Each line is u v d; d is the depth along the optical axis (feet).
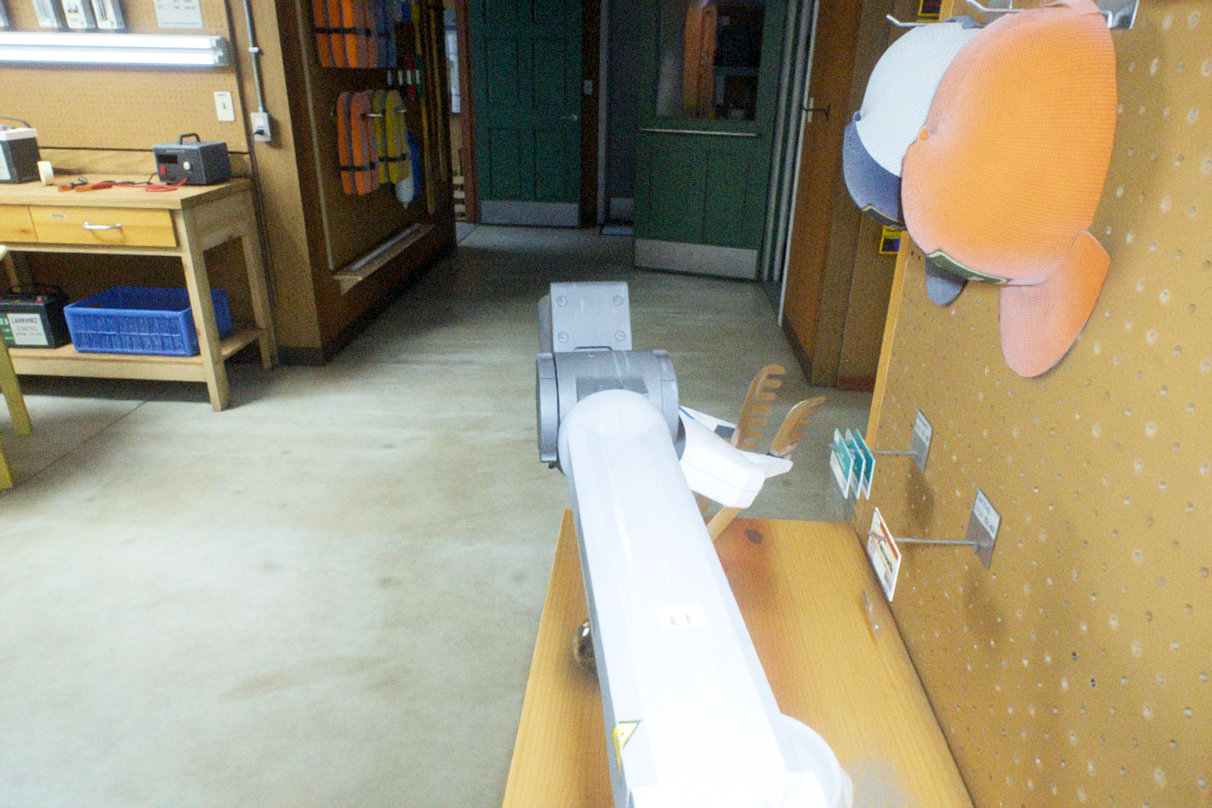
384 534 8.150
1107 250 1.727
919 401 2.855
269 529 8.197
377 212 14.473
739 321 15.170
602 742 2.442
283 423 10.574
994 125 1.677
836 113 11.175
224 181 10.992
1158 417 1.533
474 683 6.224
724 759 0.667
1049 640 1.898
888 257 11.189
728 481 1.703
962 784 2.323
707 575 0.878
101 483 9.010
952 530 2.508
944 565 2.561
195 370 10.714
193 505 8.607
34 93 11.028
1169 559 1.484
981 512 2.289
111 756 5.513
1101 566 1.699
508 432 10.445
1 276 12.274
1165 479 1.505
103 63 10.671
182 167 10.399
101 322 10.681
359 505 8.670
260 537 8.058
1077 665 1.775
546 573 7.580
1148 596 1.540
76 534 8.047
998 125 1.671
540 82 21.755
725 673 0.752
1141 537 1.569
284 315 12.235
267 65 10.753
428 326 14.535
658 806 0.626
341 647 6.576
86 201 9.680
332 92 12.224
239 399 11.286
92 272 12.149
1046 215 1.682
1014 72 1.653
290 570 7.549
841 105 10.897
